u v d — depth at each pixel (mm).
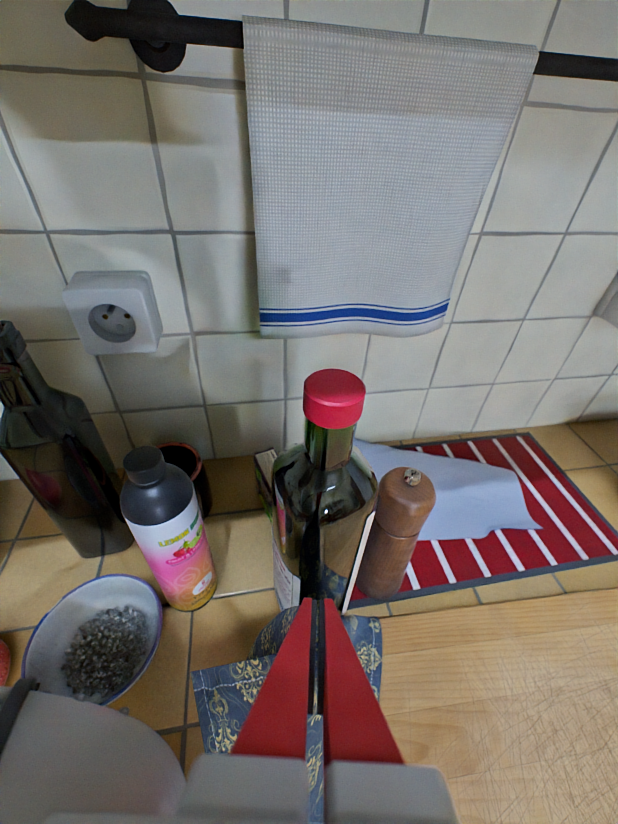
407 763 279
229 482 496
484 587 406
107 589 353
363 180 282
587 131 331
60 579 389
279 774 64
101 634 337
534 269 415
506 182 347
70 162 280
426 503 285
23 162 275
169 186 301
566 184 359
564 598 380
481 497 482
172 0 236
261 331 349
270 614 374
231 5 242
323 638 119
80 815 50
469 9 264
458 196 294
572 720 304
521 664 333
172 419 464
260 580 399
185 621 365
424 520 298
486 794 269
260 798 60
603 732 300
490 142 277
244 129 286
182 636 355
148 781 92
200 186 305
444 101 254
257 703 86
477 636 349
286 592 290
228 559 415
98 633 337
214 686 167
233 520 453
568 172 352
